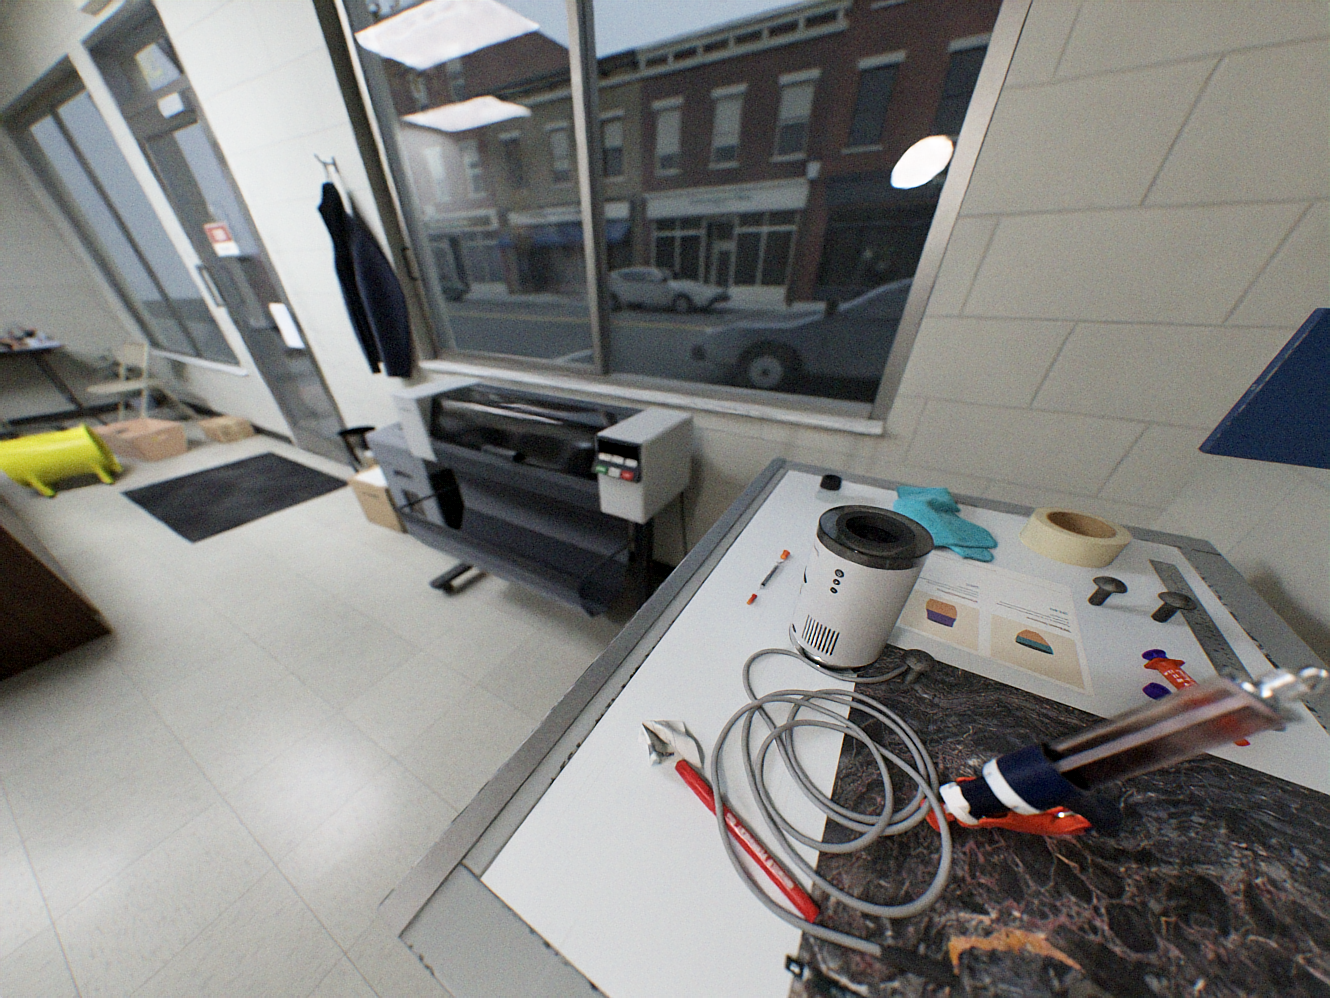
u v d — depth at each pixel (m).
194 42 1.706
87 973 0.861
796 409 1.287
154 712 1.370
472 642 1.614
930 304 0.969
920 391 1.065
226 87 1.745
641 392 1.494
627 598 1.820
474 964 0.269
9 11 2.271
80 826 1.090
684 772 0.361
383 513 2.250
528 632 1.656
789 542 0.678
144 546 2.198
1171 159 0.713
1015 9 0.754
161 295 3.420
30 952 0.889
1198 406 0.841
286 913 0.939
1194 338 0.800
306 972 0.860
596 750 0.389
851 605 0.403
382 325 1.887
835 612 0.417
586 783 0.364
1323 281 0.700
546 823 0.338
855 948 0.271
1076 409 0.935
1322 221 0.673
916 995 0.256
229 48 1.630
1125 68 0.692
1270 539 0.689
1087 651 0.483
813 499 0.801
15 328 3.705
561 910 0.292
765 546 0.669
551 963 0.269
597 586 1.472
